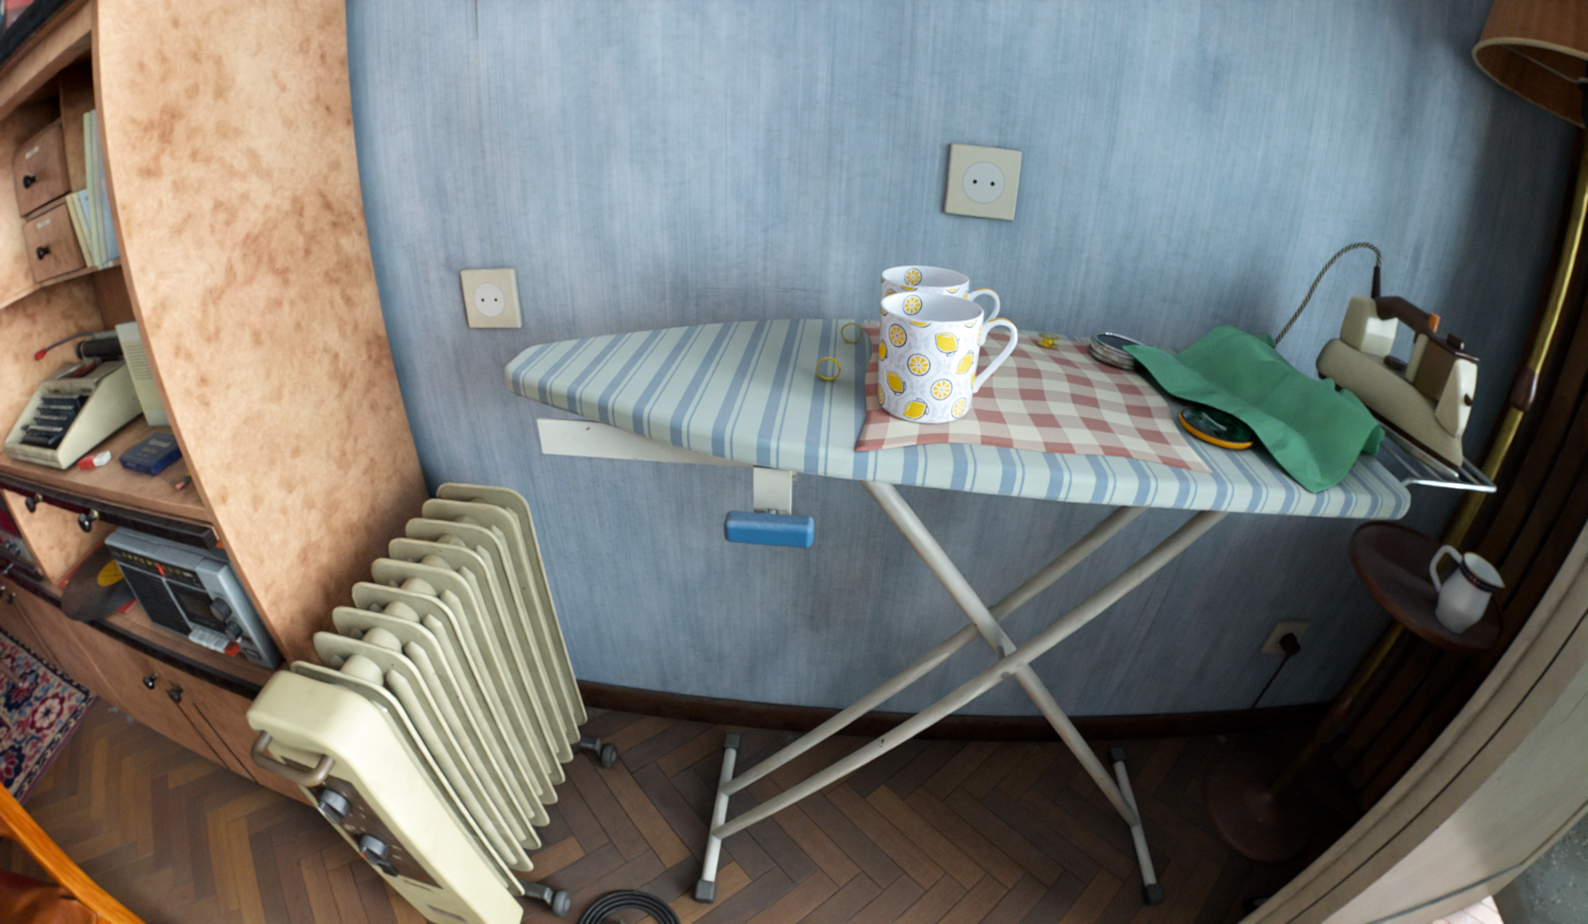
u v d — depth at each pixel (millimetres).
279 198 563
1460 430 454
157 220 398
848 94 649
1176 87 596
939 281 597
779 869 966
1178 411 546
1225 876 890
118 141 323
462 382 879
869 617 1056
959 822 1046
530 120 679
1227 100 592
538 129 685
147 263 397
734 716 1209
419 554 727
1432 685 805
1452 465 462
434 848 577
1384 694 924
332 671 528
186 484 561
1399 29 481
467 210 742
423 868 585
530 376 565
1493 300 638
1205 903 851
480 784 696
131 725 943
